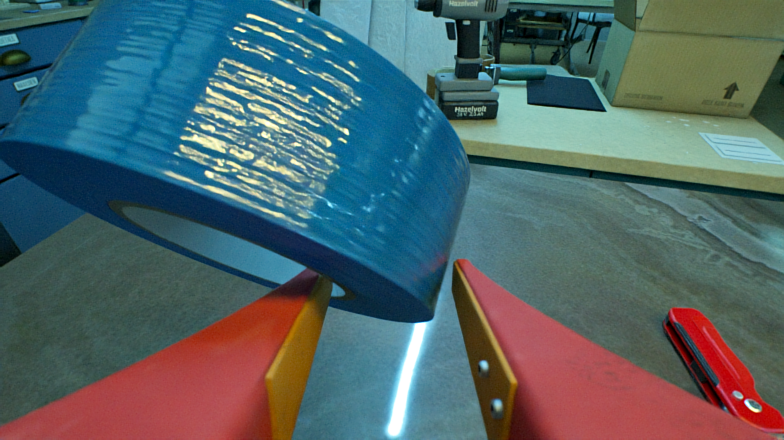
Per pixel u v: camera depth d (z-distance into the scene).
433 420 0.304
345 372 0.338
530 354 0.073
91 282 0.424
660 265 0.455
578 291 0.420
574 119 0.794
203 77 0.078
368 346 0.360
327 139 0.083
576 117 0.804
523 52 4.776
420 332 0.374
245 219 0.080
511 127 0.755
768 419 0.283
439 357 0.351
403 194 0.094
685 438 0.052
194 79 0.078
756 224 0.526
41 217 1.404
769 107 3.215
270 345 0.075
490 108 0.770
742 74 0.770
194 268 0.444
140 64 0.079
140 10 0.086
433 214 0.104
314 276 0.113
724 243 0.490
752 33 0.729
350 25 1.415
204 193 0.072
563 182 0.615
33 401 0.312
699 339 0.343
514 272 0.444
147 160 0.072
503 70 0.966
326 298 0.121
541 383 0.064
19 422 0.053
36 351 0.350
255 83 0.080
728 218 0.537
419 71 1.433
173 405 0.057
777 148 0.691
